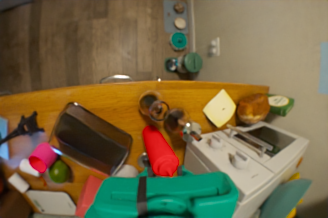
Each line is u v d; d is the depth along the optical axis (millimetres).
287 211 144
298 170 324
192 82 362
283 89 411
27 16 676
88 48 982
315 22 201
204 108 396
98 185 336
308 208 232
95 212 112
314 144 271
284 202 166
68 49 927
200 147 326
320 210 181
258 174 194
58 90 268
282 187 212
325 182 199
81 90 286
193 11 1032
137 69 1163
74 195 360
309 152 288
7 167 256
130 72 1154
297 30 282
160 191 140
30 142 271
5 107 221
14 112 236
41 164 254
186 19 1131
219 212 99
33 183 301
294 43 314
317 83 255
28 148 273
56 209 337
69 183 342
